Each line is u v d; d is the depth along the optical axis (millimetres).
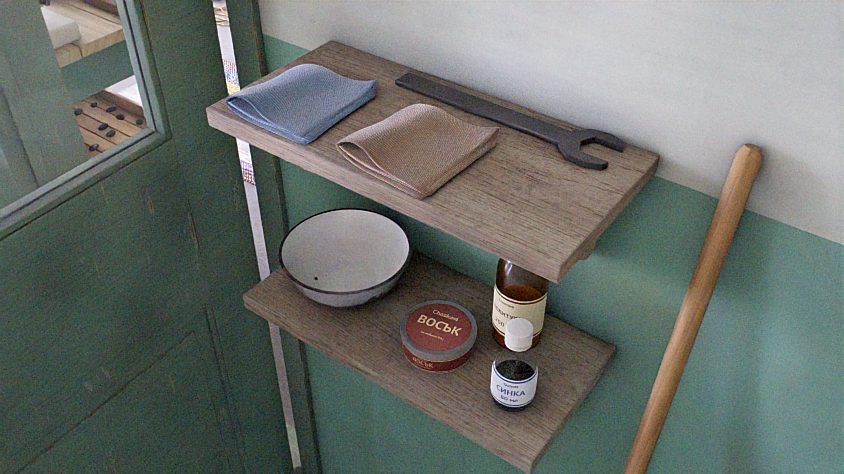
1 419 979
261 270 2540
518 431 847
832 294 738
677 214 794
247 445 1478
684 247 810
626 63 741
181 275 1158
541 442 837
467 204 708
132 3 925
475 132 783
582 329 962
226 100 820
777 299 776
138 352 1140
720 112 711
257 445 1508
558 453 1123
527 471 830
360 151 757
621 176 741
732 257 782
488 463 1247
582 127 808
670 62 714
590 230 680
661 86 732
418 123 787
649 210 812
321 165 767
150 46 966
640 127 768
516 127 798
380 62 915
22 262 922
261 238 2663
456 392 888
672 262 829
